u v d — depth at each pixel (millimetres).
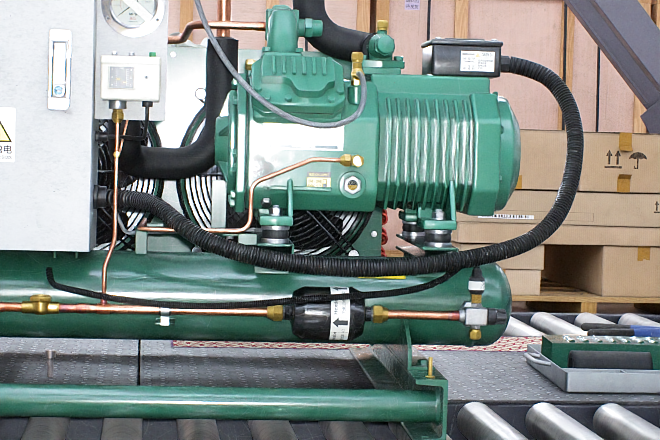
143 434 2527
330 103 2248
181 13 7273
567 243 5850
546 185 5831
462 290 2357
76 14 2221
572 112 2345
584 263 6090
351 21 7387
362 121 2282
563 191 2294
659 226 5892
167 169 2535
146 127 2284
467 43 2344
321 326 2248
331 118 2267
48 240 2235
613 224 5872
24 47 2218
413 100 2328
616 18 6190
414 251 2438
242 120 2261
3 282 2300
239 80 2240
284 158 2275
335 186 2283
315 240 2927
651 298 5891
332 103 2248
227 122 2350
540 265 5852
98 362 2889
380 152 2303
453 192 2290
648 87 6604
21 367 2802
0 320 2309
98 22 2282
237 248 2198
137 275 2322
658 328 3386
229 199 2378
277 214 2253
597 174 5852
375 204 2310
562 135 5829
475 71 2349
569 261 6268
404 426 2294
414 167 2308
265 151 2272
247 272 2340
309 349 3146
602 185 5856
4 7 2213
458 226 5791
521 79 7497
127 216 2875
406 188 2292
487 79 2350
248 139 2270
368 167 2286
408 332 2300
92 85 2234
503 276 2388
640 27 6204
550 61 7508
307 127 2274
